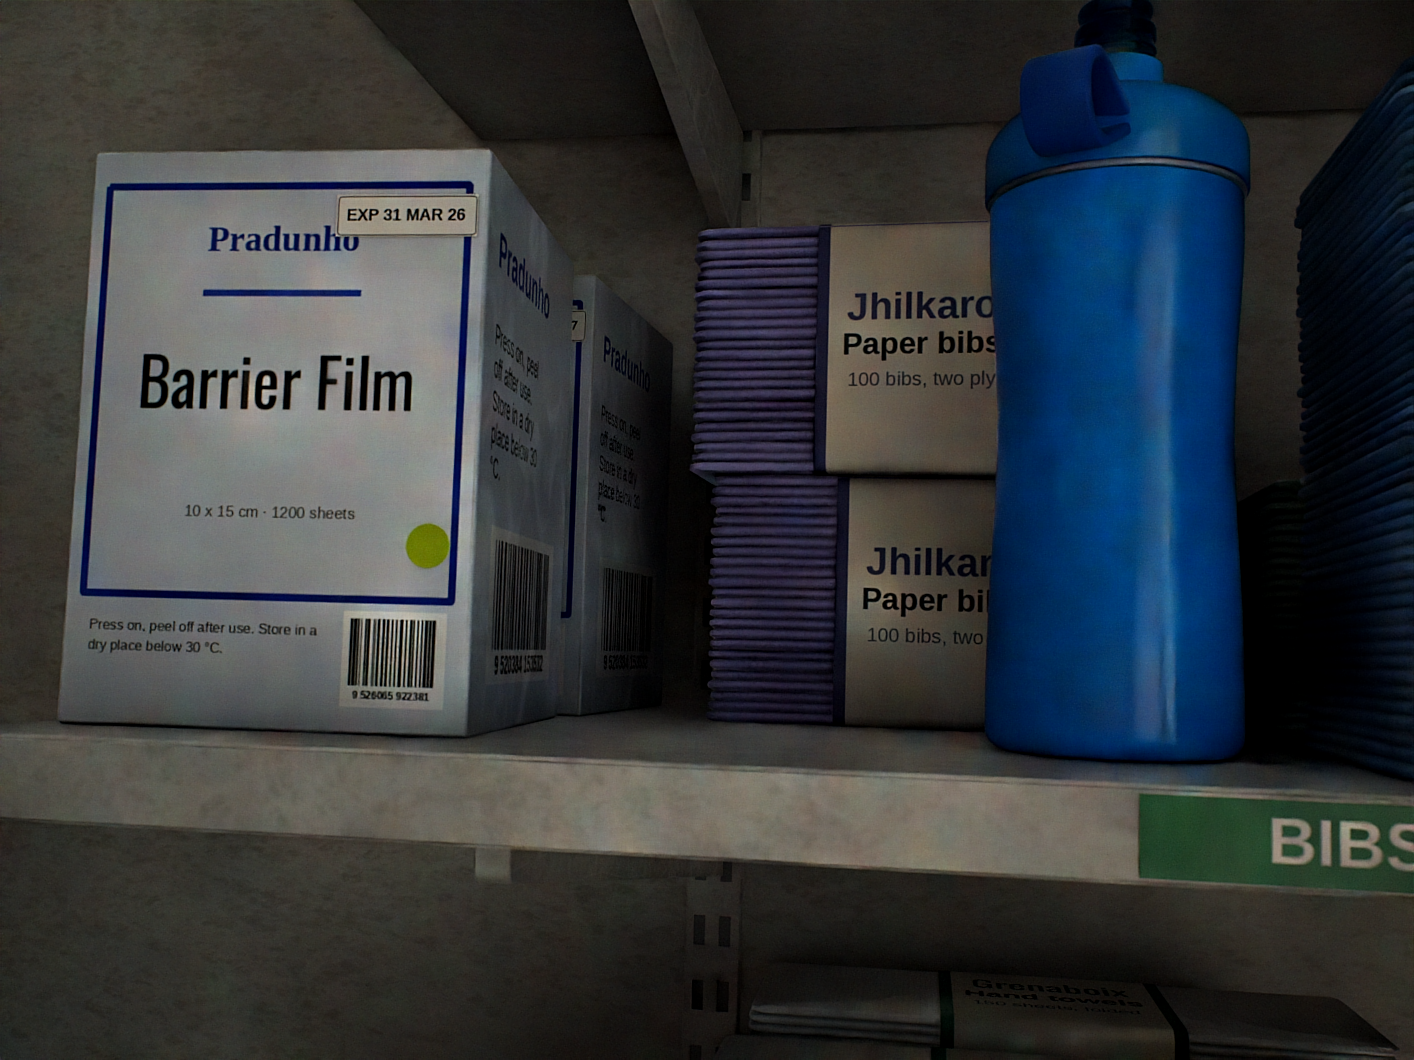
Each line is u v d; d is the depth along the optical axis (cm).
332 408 38.9
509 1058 72.5
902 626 49.2
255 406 39.2
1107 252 37.1
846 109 70.0
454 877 73.9
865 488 49.8
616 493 55.0
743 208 73.1
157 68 81.4
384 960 74.2
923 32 61.0
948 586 49.0
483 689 39.4
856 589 49.5
